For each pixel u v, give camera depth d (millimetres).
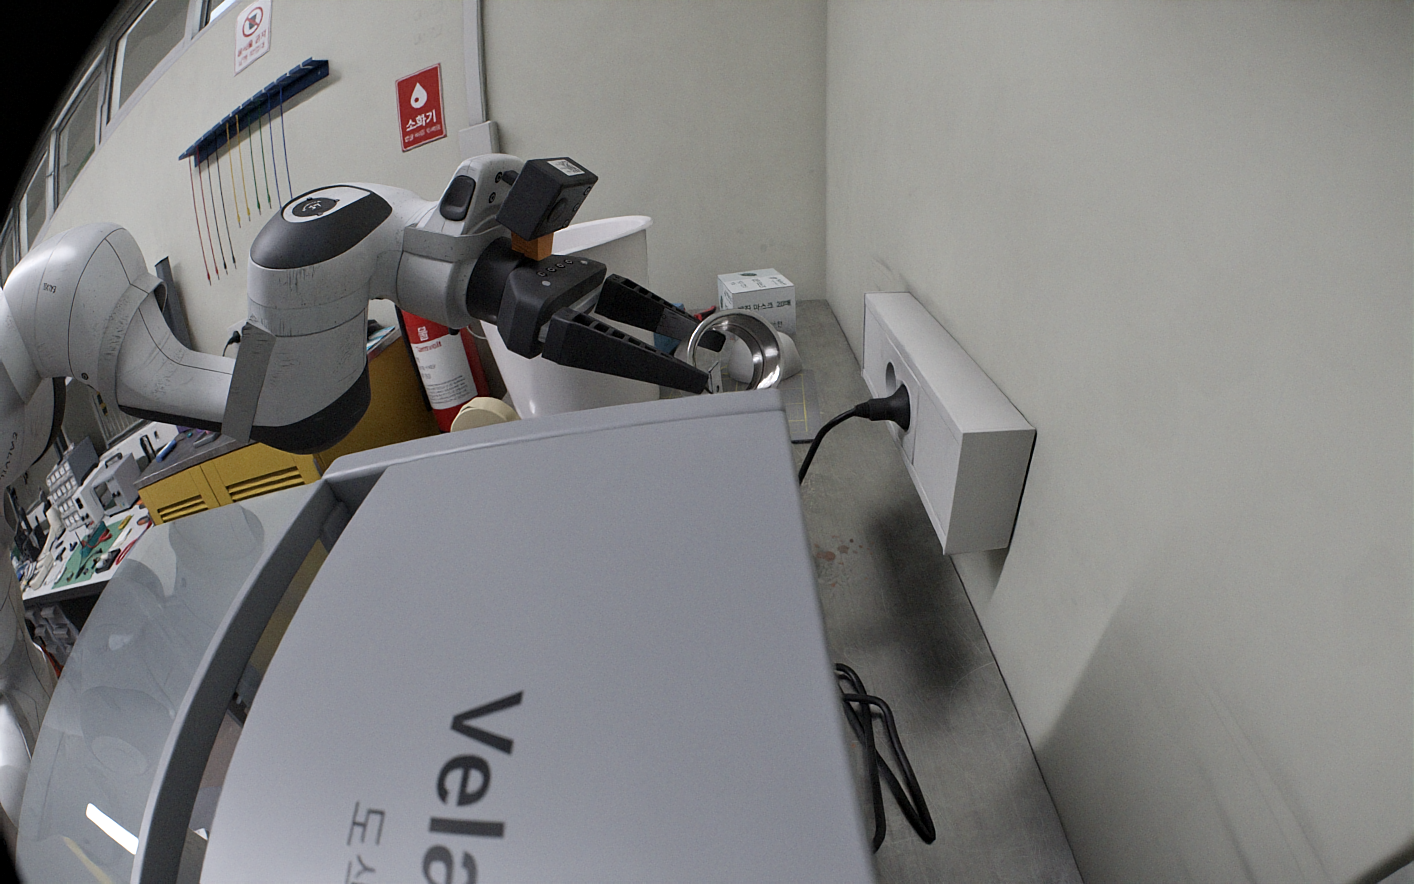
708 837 63
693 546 106
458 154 801
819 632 90
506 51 689
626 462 128
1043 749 371
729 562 102
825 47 836
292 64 465
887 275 660
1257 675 174
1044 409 332
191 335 733
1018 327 349
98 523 564
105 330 93
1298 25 85
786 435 138
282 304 190
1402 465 106
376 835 54
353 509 137
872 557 544
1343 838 120
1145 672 251
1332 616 138
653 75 813
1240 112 130
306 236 183
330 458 739
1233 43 116
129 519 630
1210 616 202
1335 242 113
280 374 216
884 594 507
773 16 775
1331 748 133
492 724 73
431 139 755
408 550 102
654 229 1029
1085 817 309
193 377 185
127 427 732
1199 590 209
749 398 153
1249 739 176
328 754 62
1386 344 104
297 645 78
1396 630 110
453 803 62
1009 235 335
